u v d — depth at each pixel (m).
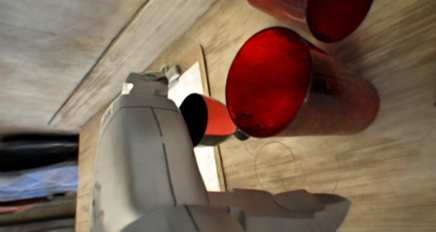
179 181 0.110
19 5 0.461
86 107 0.814
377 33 0.274
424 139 0.237
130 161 0.109
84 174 0.882
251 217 0.126
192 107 0.367
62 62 0.626
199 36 0.499
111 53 0.574
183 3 0.463
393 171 0.251
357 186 0.272
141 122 0.125
